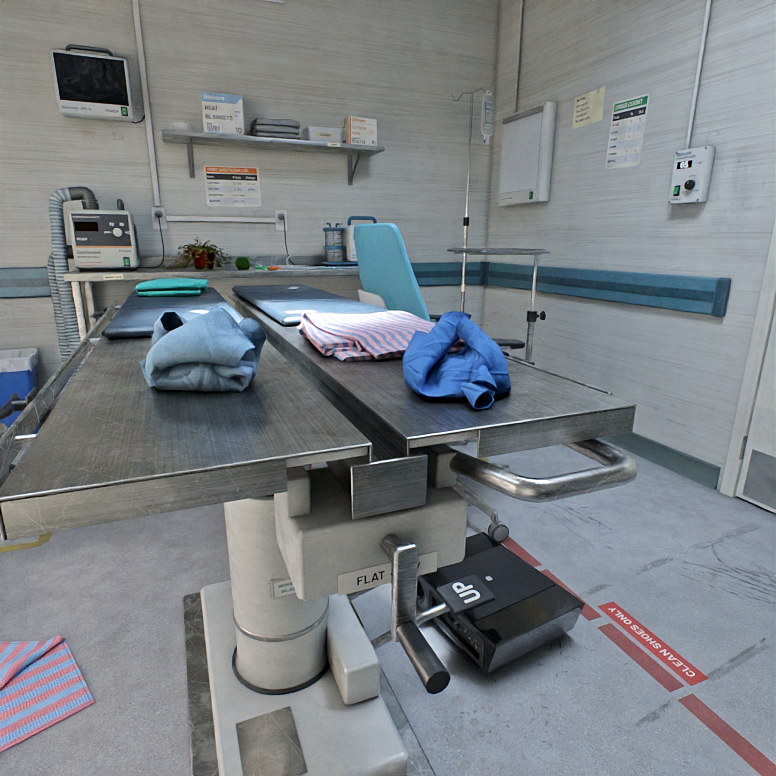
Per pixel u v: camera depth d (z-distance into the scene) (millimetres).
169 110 2683
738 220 2001
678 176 2161
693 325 2219
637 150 2386
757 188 1925
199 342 561
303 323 867
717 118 2035
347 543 456
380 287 1664
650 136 2318
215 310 588
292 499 458
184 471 385
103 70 2399
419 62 3099
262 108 2844
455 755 1052
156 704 1164
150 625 1403
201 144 2760
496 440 490
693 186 2098
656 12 2229
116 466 391
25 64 2419
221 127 2648
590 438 536
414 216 3338
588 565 1674
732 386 2089
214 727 1040
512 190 3141
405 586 442
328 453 429
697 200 2095
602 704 1170
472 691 1202
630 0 2341
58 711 1141
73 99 2384
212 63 2701
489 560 1484
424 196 3329
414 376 563
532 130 2920
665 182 2273
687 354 2259
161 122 2683
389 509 461
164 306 1163
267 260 3044
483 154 3408
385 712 1063
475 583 1243
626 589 1558
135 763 1032
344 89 2979
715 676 1247
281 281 3125
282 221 3032
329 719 1046
